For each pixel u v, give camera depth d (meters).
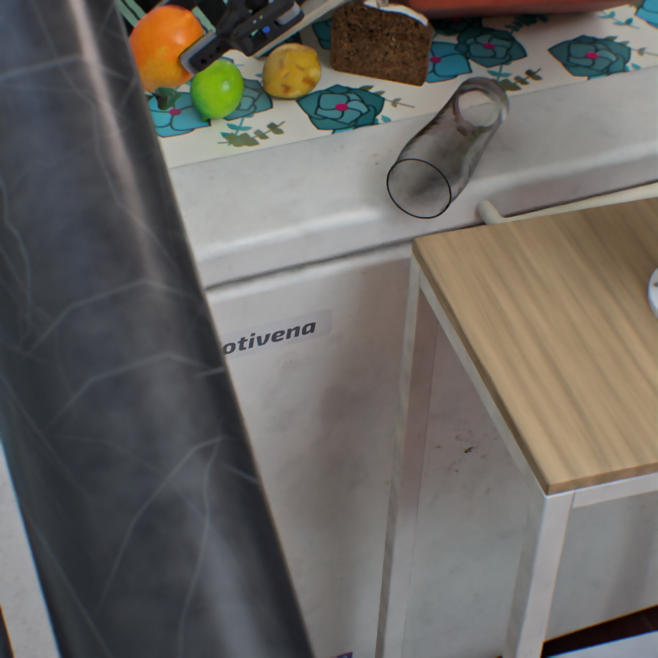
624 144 1.642
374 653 2.044
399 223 1.570
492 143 1.635
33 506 0.206
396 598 1.801
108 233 0.206
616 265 1.462
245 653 0.196
